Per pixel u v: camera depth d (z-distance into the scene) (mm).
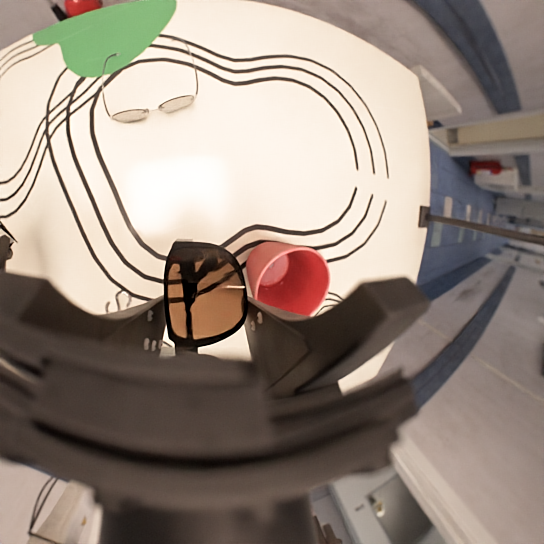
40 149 220
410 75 243
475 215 1452
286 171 274
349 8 281
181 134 247
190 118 243
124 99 224
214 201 273
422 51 292
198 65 223
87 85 208
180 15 193
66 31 166
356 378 443
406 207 318
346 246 316
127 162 247
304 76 240
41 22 257
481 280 1069
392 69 239
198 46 214
